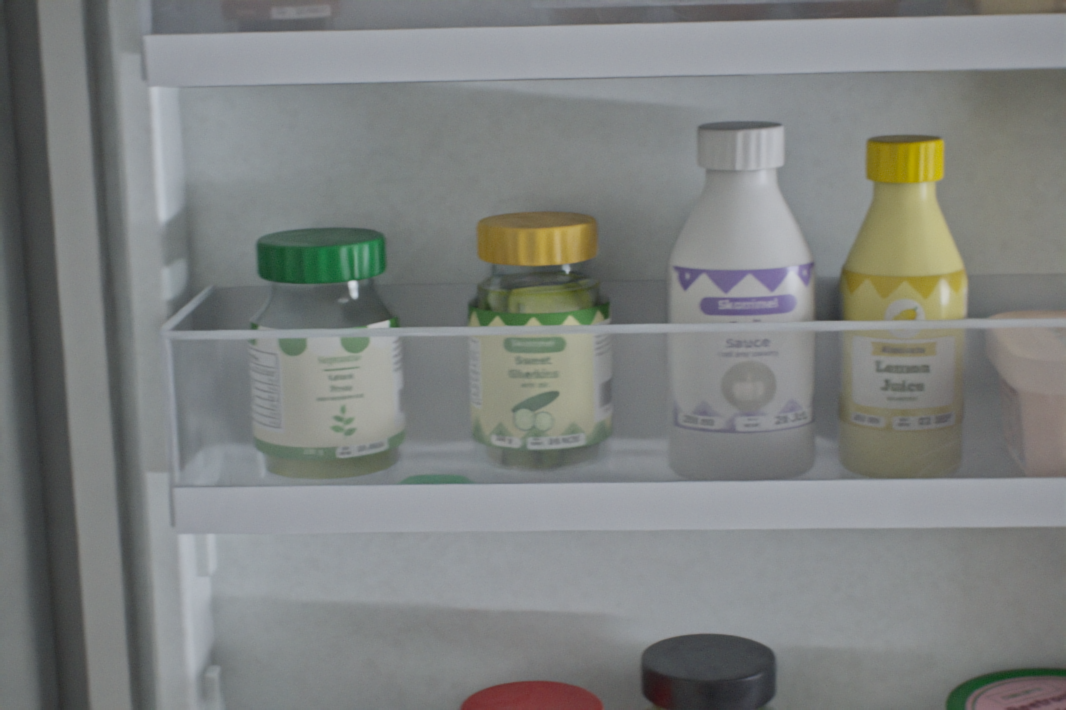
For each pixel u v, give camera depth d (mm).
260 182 858
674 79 840
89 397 866
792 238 794
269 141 854
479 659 898
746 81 838
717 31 729
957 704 840
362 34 736
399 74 738
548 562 887
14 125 911
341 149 853
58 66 836
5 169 896
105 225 862
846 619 885
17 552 918
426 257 861
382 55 737
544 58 734
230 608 899
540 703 843
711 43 730
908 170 786
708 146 789
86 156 844
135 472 888
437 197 855
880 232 794
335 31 736
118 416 879
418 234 859
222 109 852
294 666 903
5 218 895
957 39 725
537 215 833
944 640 885
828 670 891
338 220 860
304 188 857
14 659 927
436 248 860
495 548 887
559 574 888
